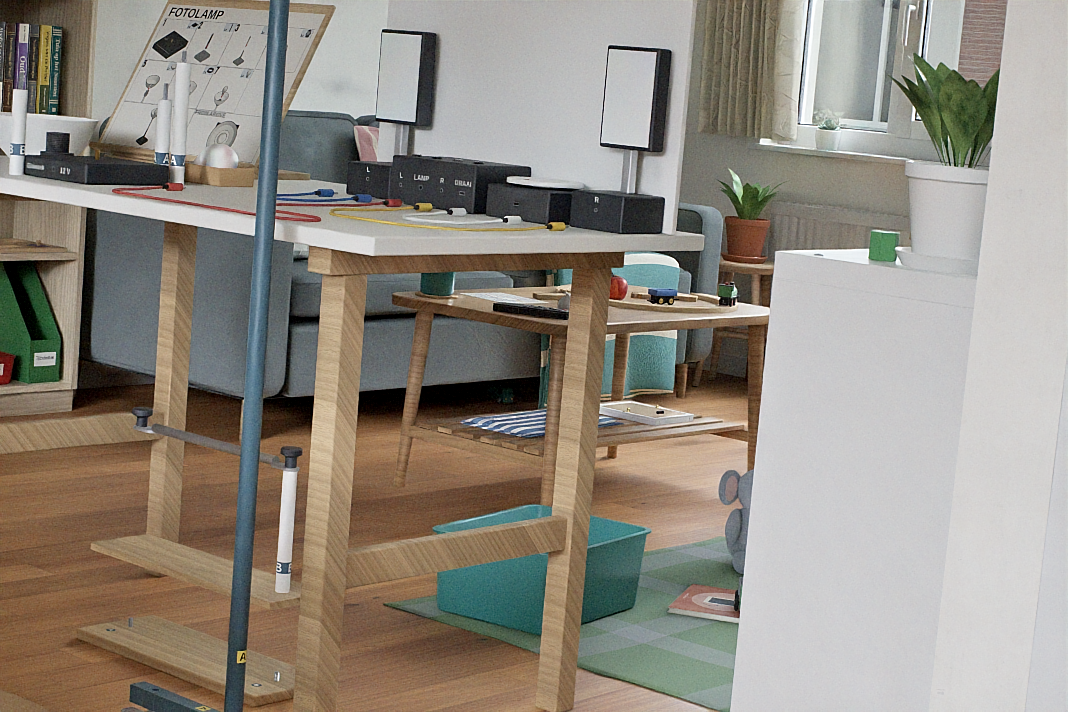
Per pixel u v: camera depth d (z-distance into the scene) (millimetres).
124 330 5454
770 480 2964
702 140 7286
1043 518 2542
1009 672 2583
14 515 4277
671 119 3087
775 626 2970
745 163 7173
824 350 2894
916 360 2800
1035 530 2550
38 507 4366
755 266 6767
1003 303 2564
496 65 3307
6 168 3345
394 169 3282
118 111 3810
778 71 6933
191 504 4517
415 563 2974
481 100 3331
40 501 4423
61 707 3087
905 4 6848
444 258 2909
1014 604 2574
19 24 5247
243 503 2710
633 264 6147
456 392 6361
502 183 3219
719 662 3613
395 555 2940
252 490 2710
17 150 3206
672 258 6348
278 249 5141
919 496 2807
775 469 2957
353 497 4727
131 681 3241
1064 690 2523
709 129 7202
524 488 4990
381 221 2866
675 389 6802
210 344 5232
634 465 5405
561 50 3218
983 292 2581
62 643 3411
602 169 3177
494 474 5131
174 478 3872
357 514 4555
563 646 3244
